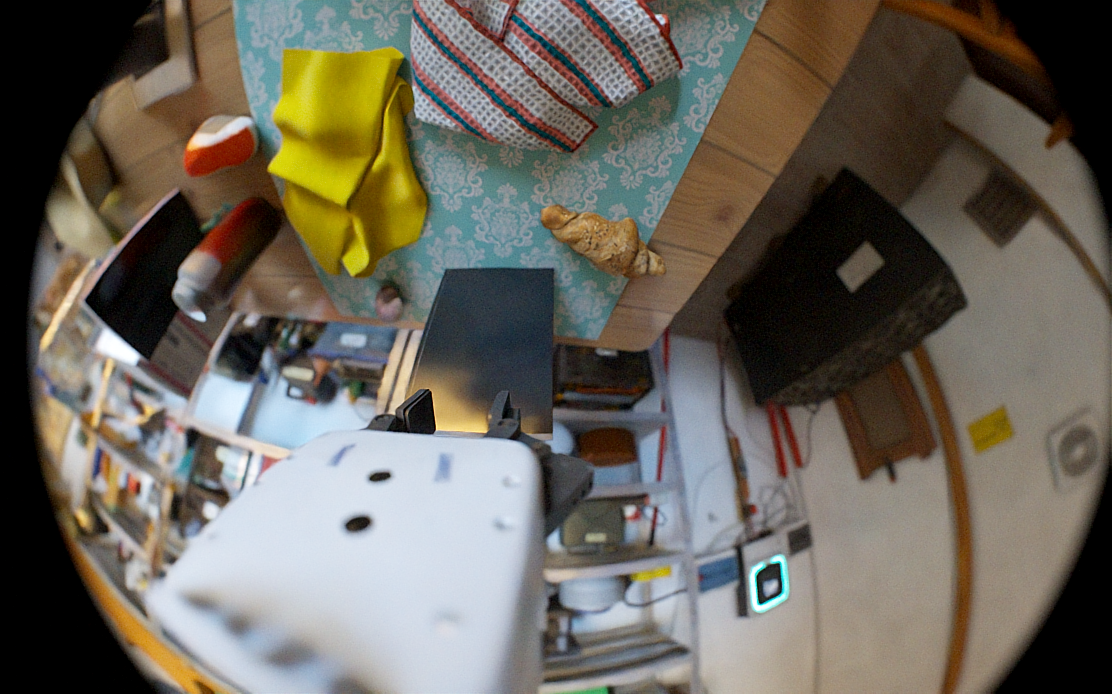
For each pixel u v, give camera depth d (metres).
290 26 0.068
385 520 0.050
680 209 0.278
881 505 0.830
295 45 0.085
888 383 0.939
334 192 0.200
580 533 0.855
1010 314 0.321
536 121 0.181
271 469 0.058
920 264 0.480
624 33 0.121
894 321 0.645
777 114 0.175
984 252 0.417
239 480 0.500
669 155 0.226
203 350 0.275
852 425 1.103
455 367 0.261
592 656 0.650
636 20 0.111
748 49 0.130
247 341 0.842
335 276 0.323
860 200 0.670
